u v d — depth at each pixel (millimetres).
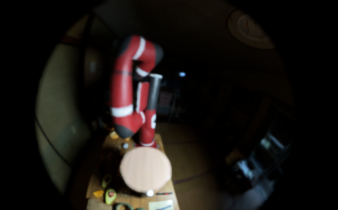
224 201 565
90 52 642
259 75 820
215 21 415
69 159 457
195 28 738
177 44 1574
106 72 1421
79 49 400
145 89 378
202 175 1075
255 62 691
